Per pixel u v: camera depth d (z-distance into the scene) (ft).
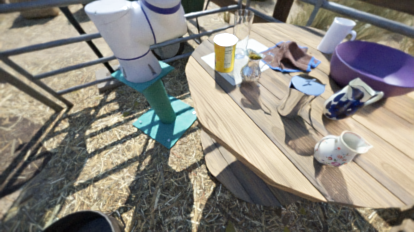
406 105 1.347
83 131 3.367
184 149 3.149
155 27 1.816
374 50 1.587
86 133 3.337
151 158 3.012
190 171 2.869
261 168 0.964
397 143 1.101
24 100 3.908
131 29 1.683
